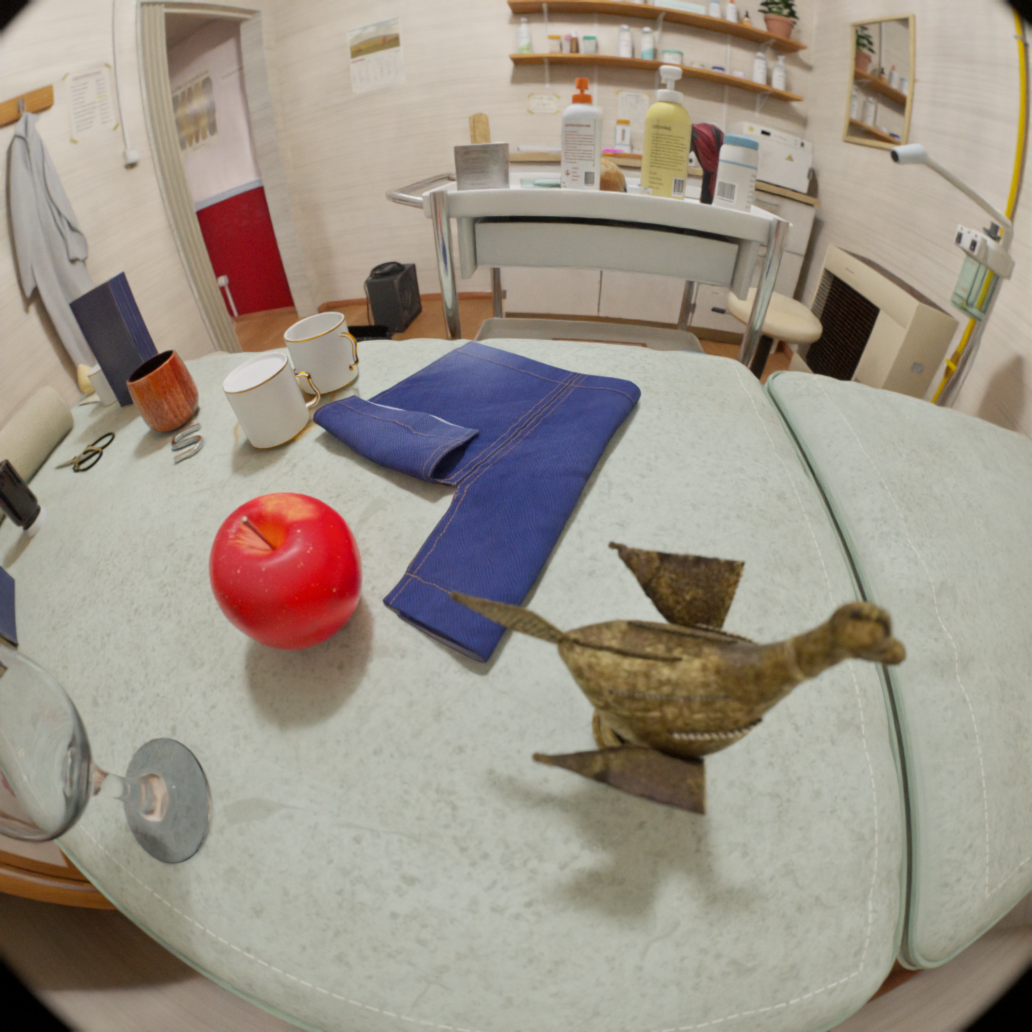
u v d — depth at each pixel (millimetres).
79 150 471
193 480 296
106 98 437
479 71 1295
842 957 65
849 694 164
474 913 112
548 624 116
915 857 99
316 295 2248
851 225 1113
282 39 1030
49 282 570
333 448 315
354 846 131
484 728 172
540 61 1198
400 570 233
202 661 189
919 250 774
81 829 93
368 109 1441
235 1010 187
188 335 1326
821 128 1074
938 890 70
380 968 89
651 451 297
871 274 879
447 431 307
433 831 139
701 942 95
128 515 267
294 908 104
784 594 210
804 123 1178
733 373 379
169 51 835
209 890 99
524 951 100
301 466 298
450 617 200
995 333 540
